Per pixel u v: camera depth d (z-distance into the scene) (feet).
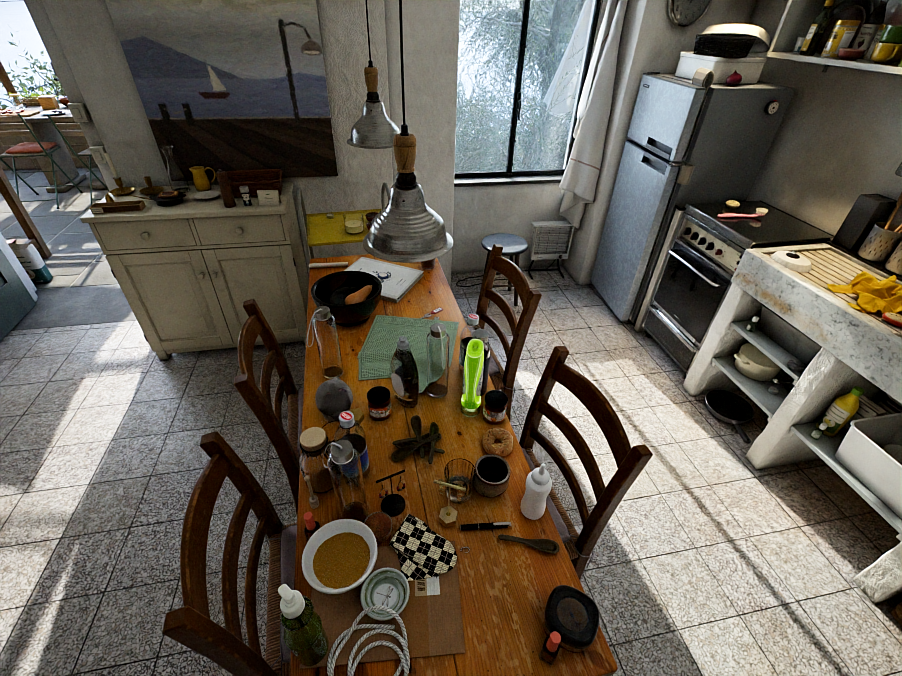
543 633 2.726
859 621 5.161
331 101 7.496
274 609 3.732
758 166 7.951
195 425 7.227
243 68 6.907
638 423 7.536
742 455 7.054
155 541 5.679
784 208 7.916
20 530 5.744
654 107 7.983
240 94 7.105
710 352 7.517
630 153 8.865
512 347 5.669
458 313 5.520
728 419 7.489
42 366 8.254
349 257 6.639
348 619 2.746
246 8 6.479
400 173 3.190
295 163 7.893
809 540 5.941
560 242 11.136
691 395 8.094
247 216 7.094
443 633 2.700
